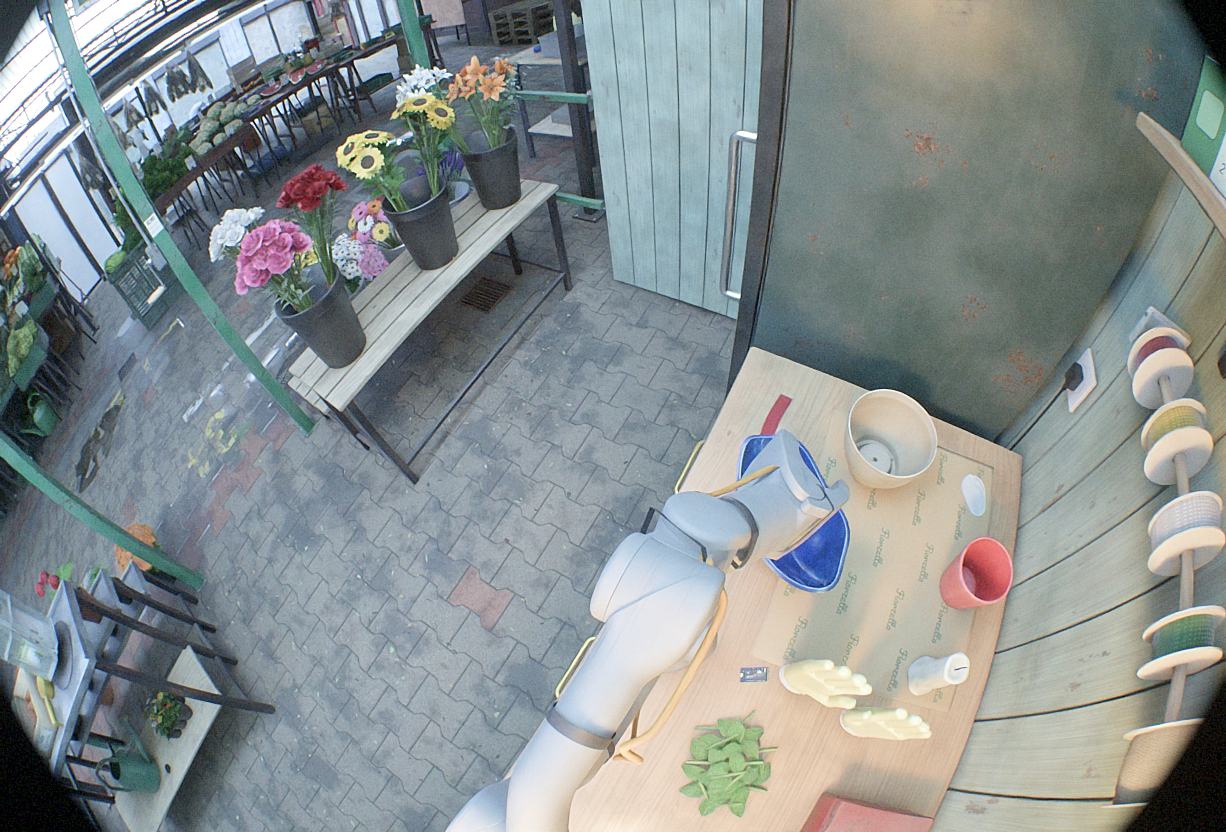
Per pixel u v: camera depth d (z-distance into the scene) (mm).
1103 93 284
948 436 762
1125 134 293
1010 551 607
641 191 1887
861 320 820
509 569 1591
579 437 1893
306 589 1551
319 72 3828
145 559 1227
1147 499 297
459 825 212
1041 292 548
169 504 1797
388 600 1530
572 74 2064
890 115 524
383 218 1700
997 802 278
